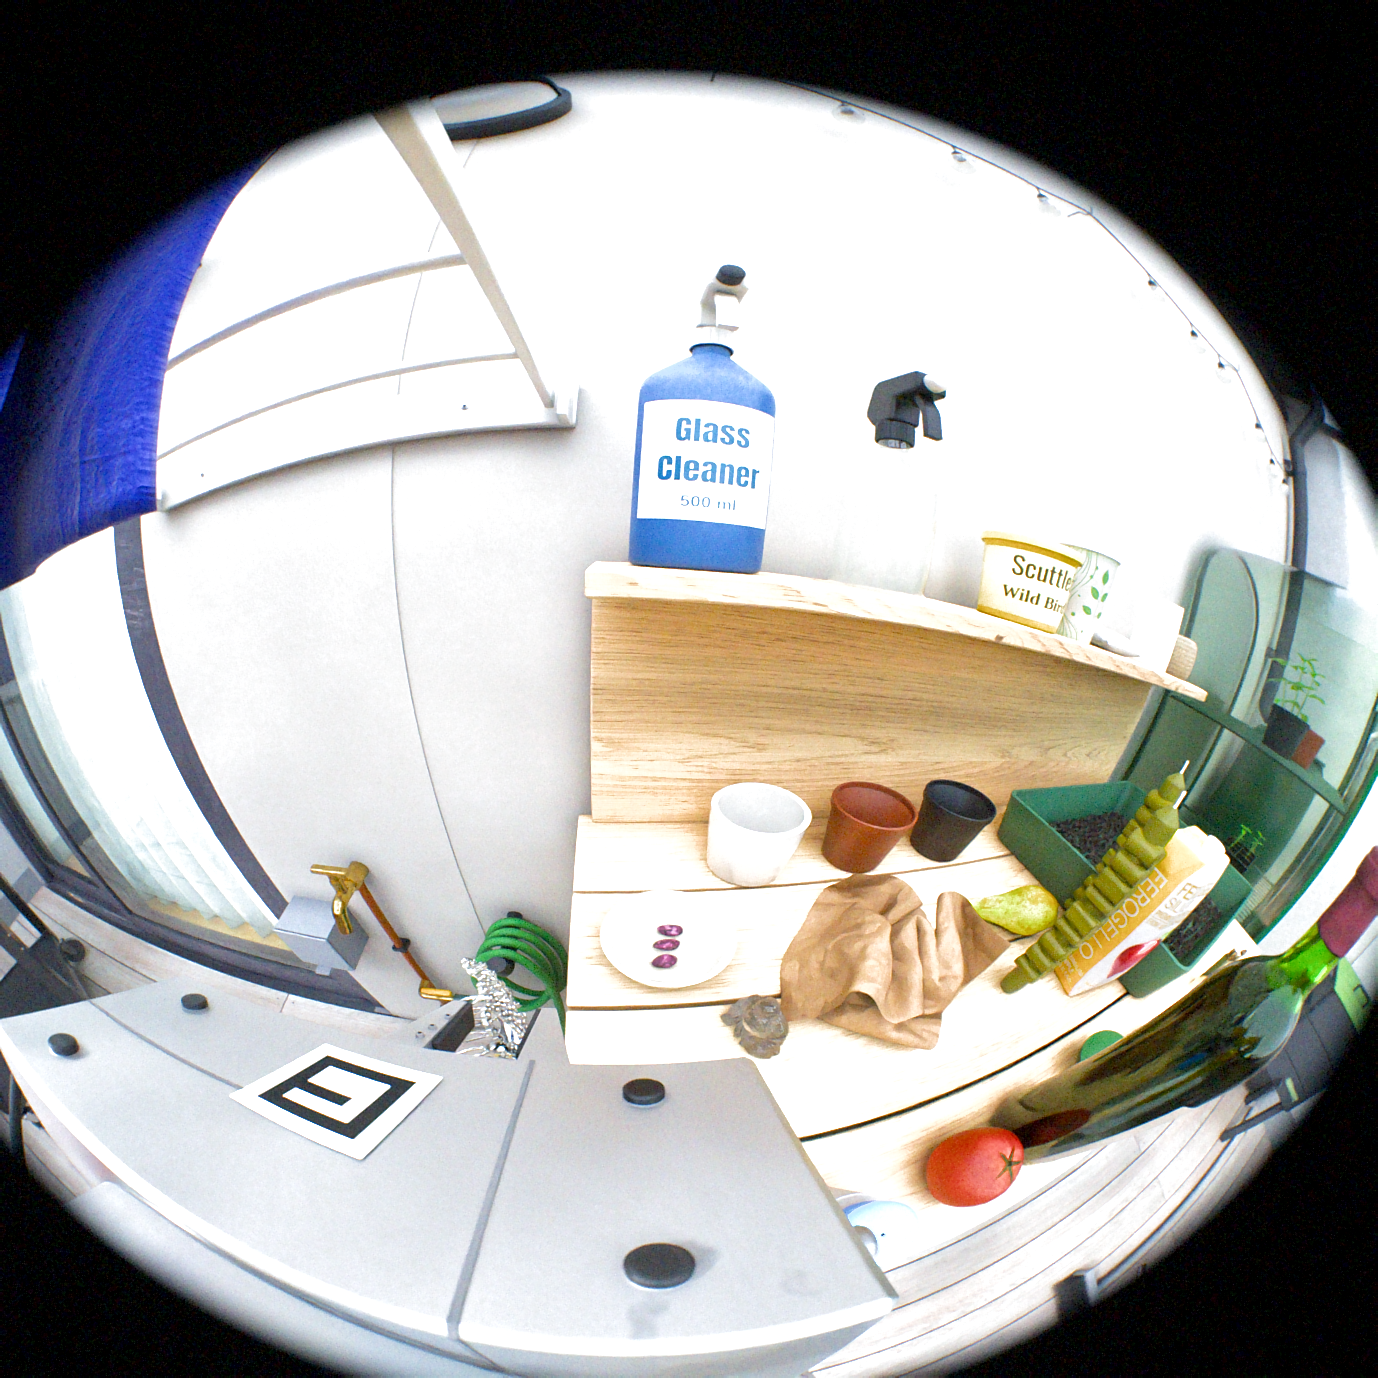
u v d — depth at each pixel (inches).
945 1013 9.42
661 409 7.73
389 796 18.20
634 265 6.76
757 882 14.90
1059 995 8.82
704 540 9.46
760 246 5.94
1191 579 12.78
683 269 6.92
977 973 9.40
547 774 18.15
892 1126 6.30
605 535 13.04
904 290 6.54
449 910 23.10
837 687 15.53
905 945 9.47
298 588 12.58
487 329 8.11
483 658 15.13
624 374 9.74
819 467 11.82
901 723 16.64
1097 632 11.88
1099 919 7.05
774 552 13.62
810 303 7.68
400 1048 2.06
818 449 11.42
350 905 22.84
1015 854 16.07
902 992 8.73
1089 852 15.61
